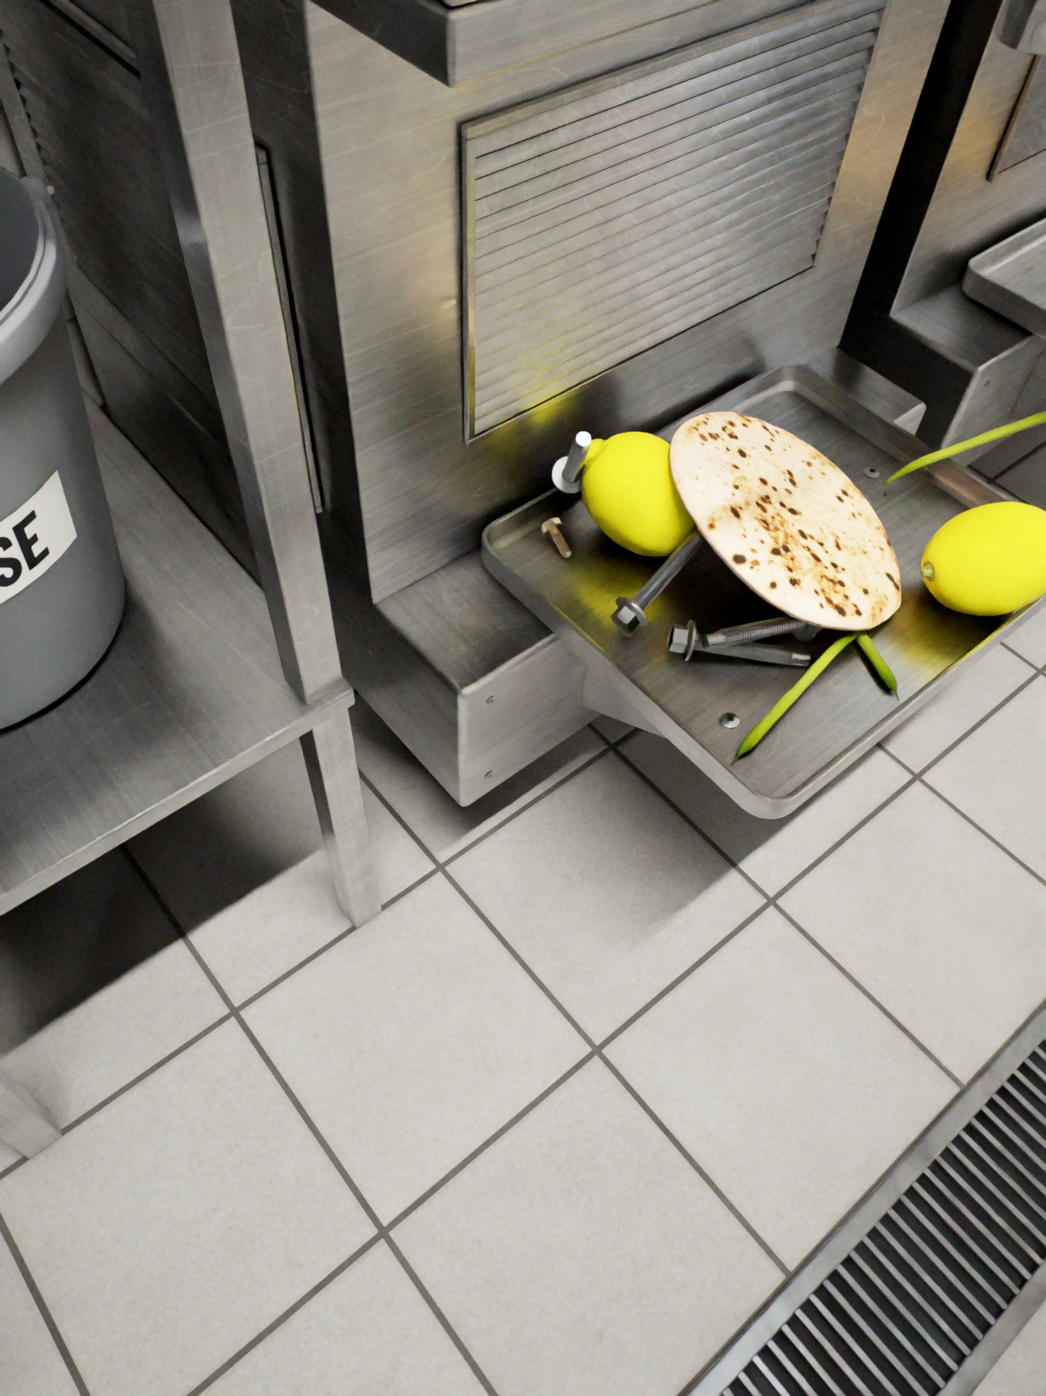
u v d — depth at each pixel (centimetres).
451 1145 76.0
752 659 69.1
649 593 69.7
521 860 89.9
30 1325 68.5
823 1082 79.7
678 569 70.4
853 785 95.7
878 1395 67.8
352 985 82.8
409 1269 71.2
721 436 71.7
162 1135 75.7
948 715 100.9
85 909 85.8
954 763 97.6
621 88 56.2
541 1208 73.7
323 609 55.5
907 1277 72.0
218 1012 81.1
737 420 74.0
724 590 73.4
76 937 84.3
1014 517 68.4
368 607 73.2
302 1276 70.7
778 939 86.5
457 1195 74.0
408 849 90.1
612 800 93.8
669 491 69.6
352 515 66.8
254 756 58.9
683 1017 82.3
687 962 85.0
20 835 54.6
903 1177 75.3
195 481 91.9
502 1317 69.7
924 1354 69.3
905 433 81.3
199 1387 66.8
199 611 64.1
